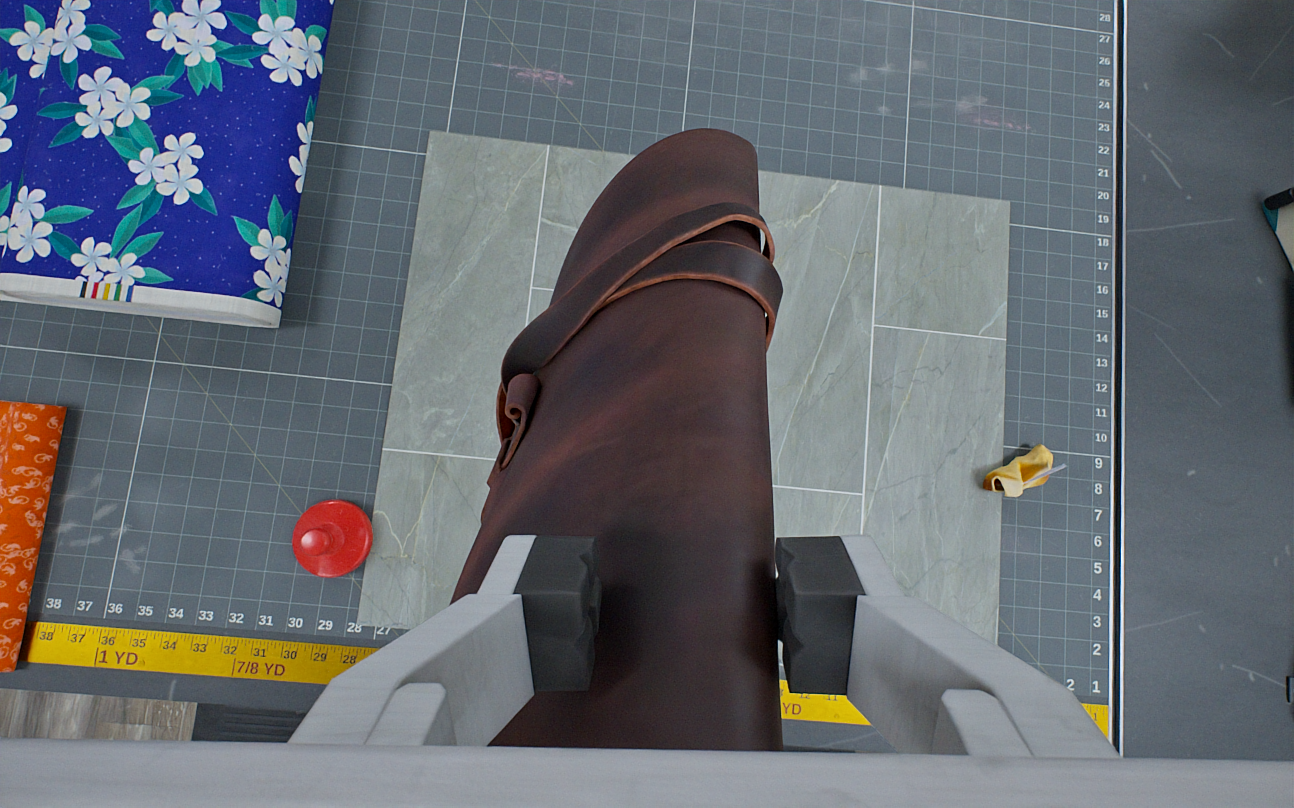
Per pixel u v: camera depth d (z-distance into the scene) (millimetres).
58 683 510
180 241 504
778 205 594
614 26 607
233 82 522
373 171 575
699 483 109
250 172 516
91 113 513
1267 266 623
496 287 568
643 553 103
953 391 584
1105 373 599
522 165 582
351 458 545
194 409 541
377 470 545
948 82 624
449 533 540
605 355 162
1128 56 640
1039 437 587
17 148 556
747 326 144
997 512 574
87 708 1341
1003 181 615
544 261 573
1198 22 650
